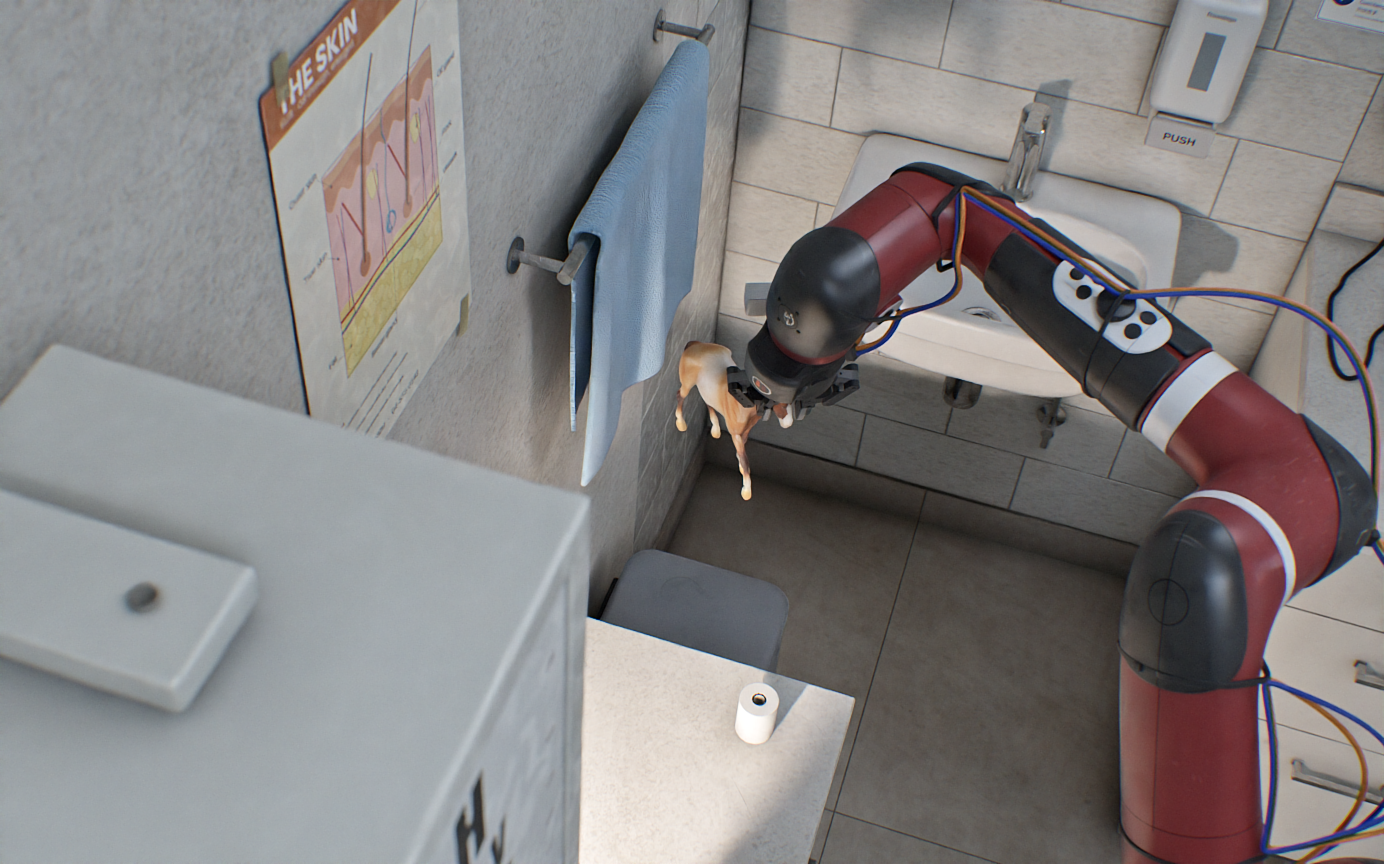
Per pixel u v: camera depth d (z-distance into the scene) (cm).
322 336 118.3
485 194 146.1
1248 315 250.7
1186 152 222.7
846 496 307.9
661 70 197.6
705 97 189.5
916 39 235.2
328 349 120.0
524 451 183.4
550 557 65.5
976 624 290.0
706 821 173.7
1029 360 218.6
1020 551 302.7
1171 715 112.9
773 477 310.7
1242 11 206.8
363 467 68.3
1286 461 117.3
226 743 58.5
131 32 84.2
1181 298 252.5
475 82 135.8
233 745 58.5
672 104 177.2
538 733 72.0
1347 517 115.8
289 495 66.9
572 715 77.0
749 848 171.8
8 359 81.4
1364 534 117.9
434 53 124.5
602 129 178.7
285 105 102.7
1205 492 114.7
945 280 244.8
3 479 66.5
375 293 126.1
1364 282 226.6
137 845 55.5
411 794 57.5
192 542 64.9
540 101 154.4
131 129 86.7
